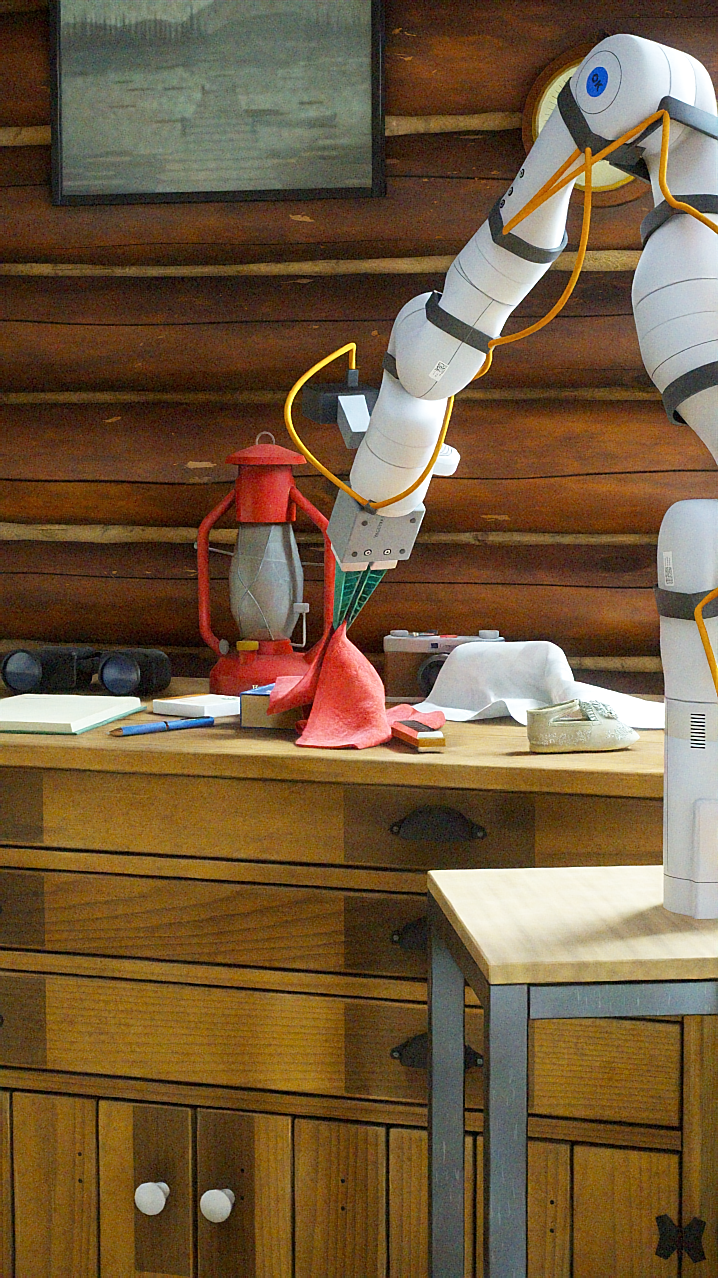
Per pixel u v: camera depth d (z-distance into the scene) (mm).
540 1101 2479
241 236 3133
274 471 2896
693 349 2122
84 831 2610
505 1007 1930
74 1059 2636
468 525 3096
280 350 3118
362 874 2517
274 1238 2582
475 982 2009
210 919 2574
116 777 2593
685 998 1945
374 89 3022
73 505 3239
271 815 2543
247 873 2556
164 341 3163
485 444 3046
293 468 3124
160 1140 2613
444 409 2458
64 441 3221
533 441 3027
